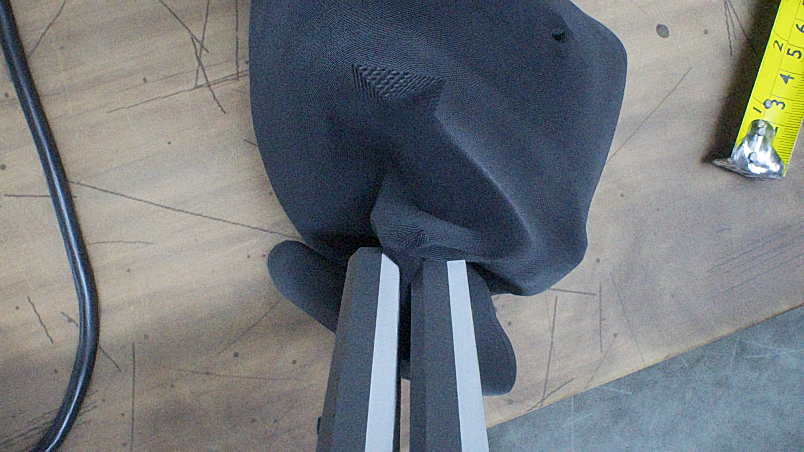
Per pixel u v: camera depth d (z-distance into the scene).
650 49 0.219
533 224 0.119
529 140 0.134
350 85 0.103
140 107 0.203
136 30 0.201
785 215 0.227
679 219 0.223
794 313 1.182
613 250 0.221
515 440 1.138
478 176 0.101
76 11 0.199
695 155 0.223
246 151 0.207
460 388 0.074
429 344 0.081
